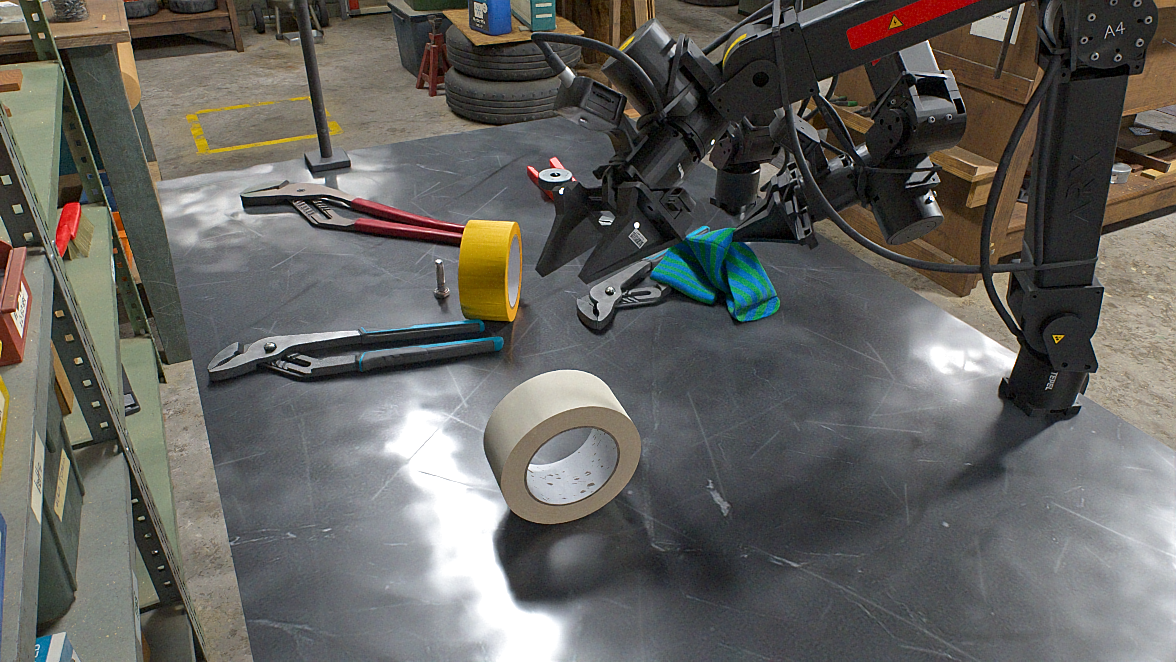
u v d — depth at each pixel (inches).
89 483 44.90
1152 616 24.11
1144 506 27.82
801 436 30.64
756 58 25.99
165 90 164.53
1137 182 114.33
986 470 29.21
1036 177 26.48
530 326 36.66
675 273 38.95
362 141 142.30
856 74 108.89
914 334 36.44
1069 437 30.74
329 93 164.00
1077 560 25.84
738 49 25.92
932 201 33.62
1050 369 30.67
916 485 28.55
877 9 24.90
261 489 28.07
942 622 23.87
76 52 70.12
